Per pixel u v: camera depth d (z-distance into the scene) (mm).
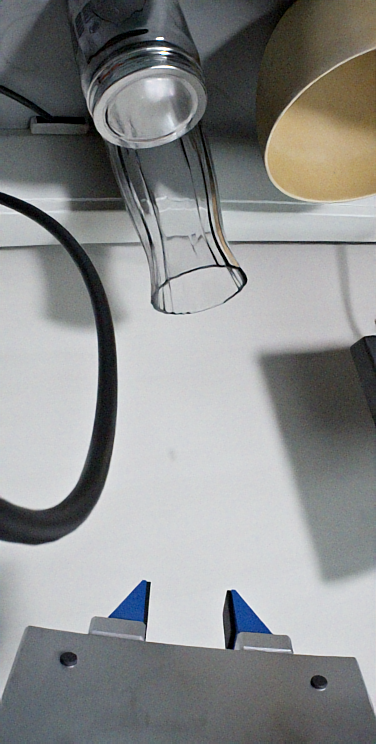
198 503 506
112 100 351
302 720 188
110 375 169
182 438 524
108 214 510
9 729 168
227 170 568
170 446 517
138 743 171
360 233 647
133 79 338
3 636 414
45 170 497
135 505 487
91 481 123
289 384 583
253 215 566
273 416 563
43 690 186
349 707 195
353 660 220
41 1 397
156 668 205
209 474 519
